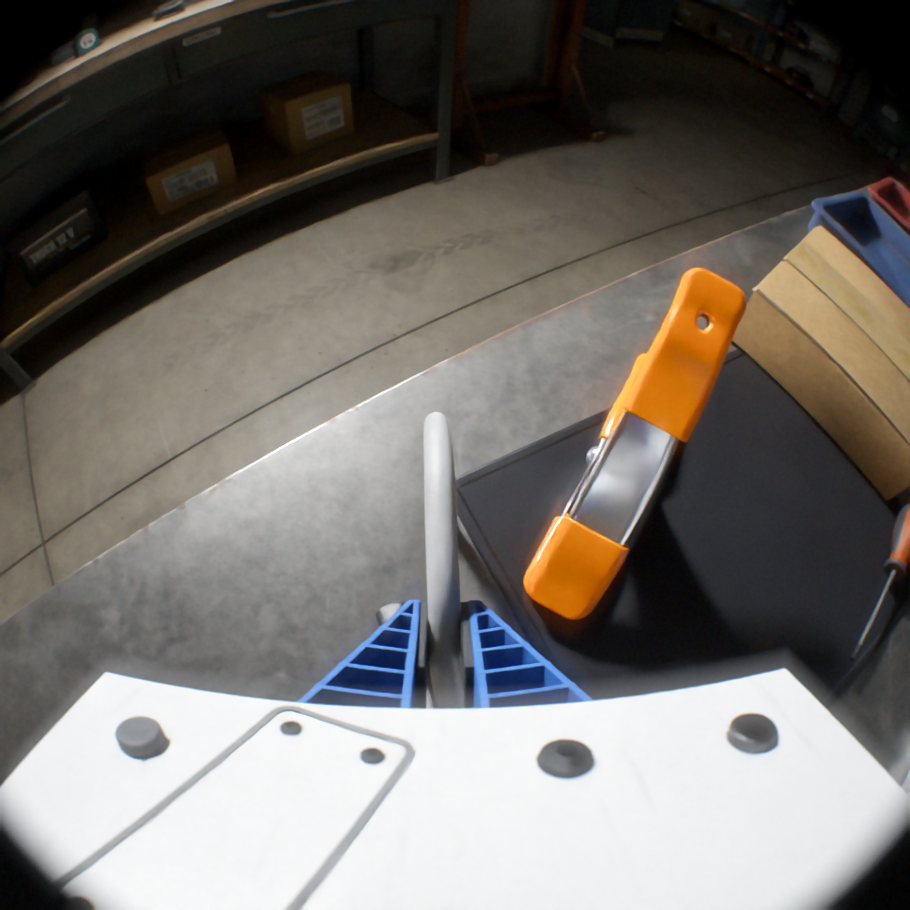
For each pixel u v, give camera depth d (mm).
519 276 1526
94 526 1108
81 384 1302
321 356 1359
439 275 1512
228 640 222
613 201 1764
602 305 326
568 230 1651
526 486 263
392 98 1957
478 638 112
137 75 807
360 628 230
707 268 355
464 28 1426
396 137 1535
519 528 253
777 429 288
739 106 2597
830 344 259
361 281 1491
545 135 1991
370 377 1333
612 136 2048
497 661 107
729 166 2054
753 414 292
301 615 231
